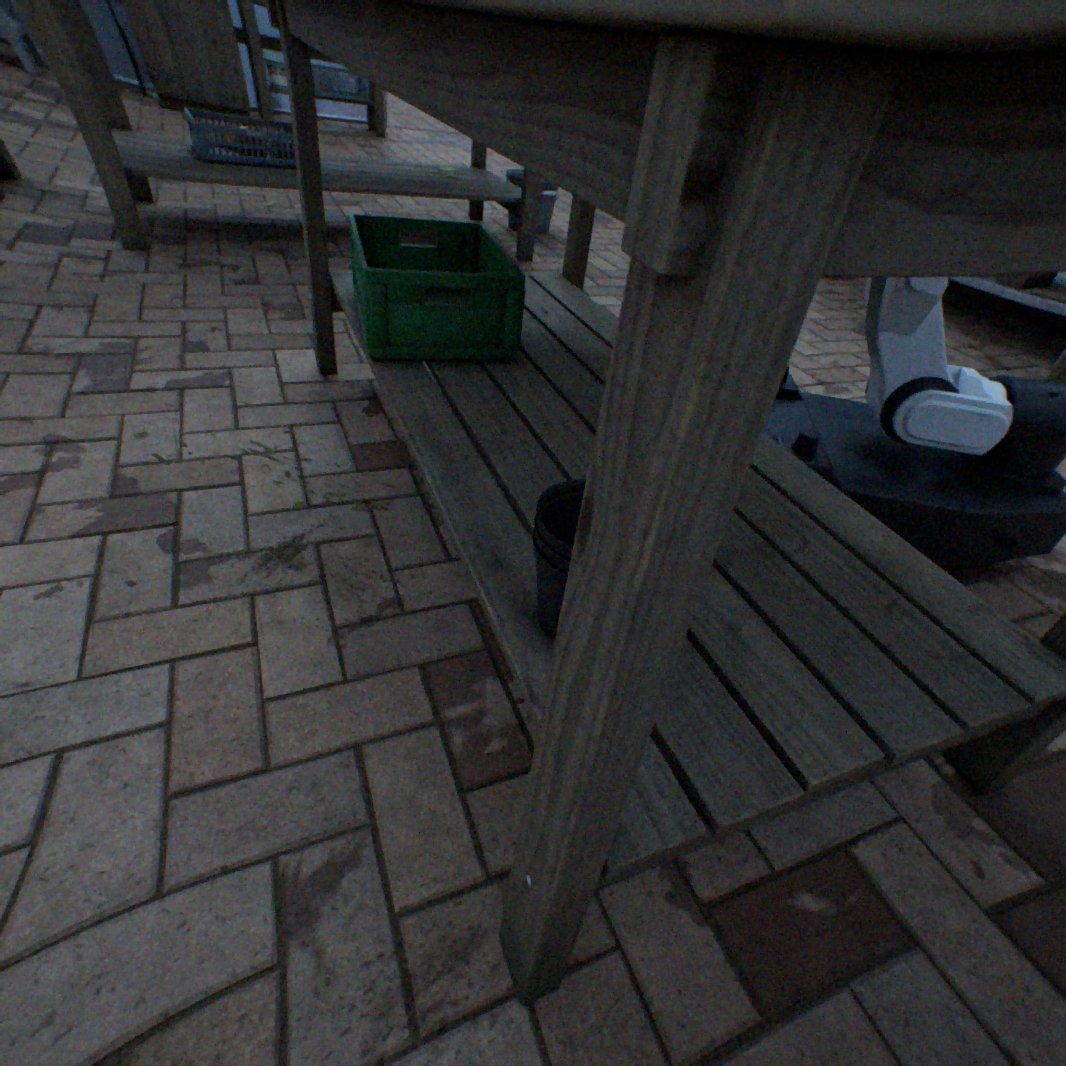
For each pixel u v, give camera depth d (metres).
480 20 0.415
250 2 4.489
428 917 0.698
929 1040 0.688
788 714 0.664
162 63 4.496
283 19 1.266
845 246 0.256
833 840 0.831
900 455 1.365
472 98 0.447
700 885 0.764
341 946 0.668
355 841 0.752
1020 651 0.791
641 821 0.551
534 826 0.516
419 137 5.472
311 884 0.710
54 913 0.676
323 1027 0.620
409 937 0.681
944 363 1.227
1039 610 1.277
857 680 0.716
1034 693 0.737
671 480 0.273
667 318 0.256
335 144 4.623
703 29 0.197
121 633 0.946
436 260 1.518
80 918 0.672
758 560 0.870
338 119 5.350
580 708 0.395
